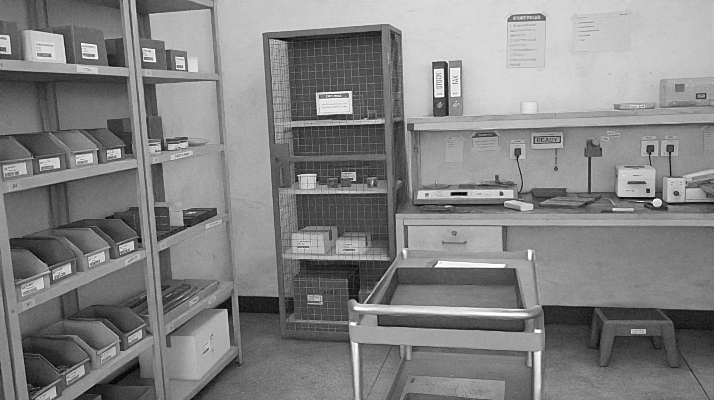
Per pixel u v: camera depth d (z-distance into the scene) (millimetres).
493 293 1720
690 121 3316
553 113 3465
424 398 1829
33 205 2600
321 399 3054
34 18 2581
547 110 3741
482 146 3803
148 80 2946
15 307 1922
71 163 2235
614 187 3667
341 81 3975
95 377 2291
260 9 4049
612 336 3263
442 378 2045
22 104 2546
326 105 3564
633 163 3624
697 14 3486
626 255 3761
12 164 1953
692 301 3714
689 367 3232
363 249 3753
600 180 3679
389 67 3473
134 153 2587
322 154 4074
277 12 4027
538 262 3885
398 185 3773
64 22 2787
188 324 3226
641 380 3106
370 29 3441
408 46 3870
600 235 3778
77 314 2595
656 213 2999
